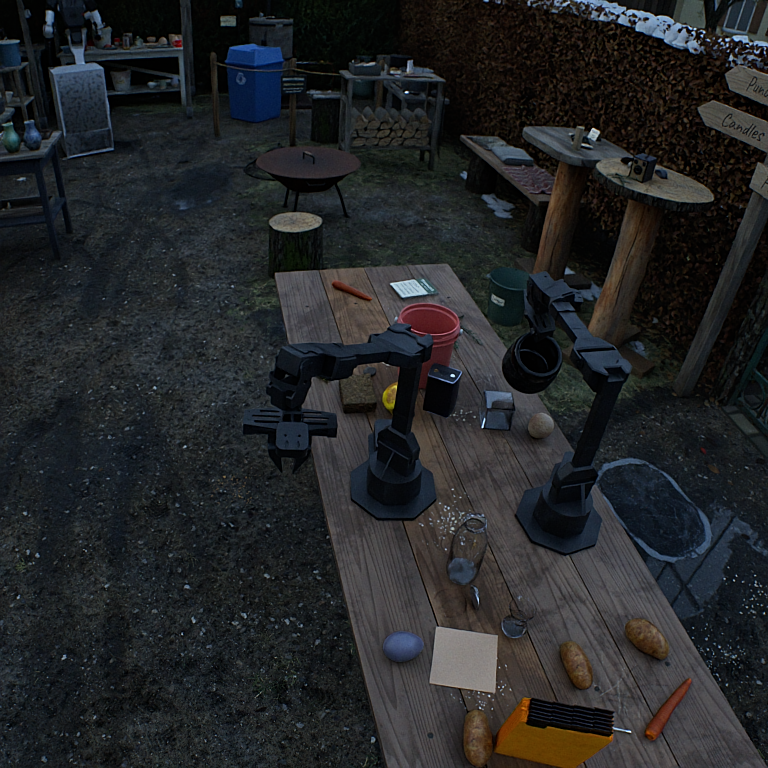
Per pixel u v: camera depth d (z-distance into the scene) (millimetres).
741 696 1810
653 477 2628
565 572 1299
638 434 2854
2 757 1495
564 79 4299
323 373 952
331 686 1797
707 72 2852
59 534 2133
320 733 1674
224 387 2890
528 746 915
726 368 3017
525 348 1662
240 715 1693
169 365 2992
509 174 4369
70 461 2427
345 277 2261
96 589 1973
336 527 1356
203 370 2971
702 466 2706
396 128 5335
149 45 6774
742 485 2621
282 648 1885
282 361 907
